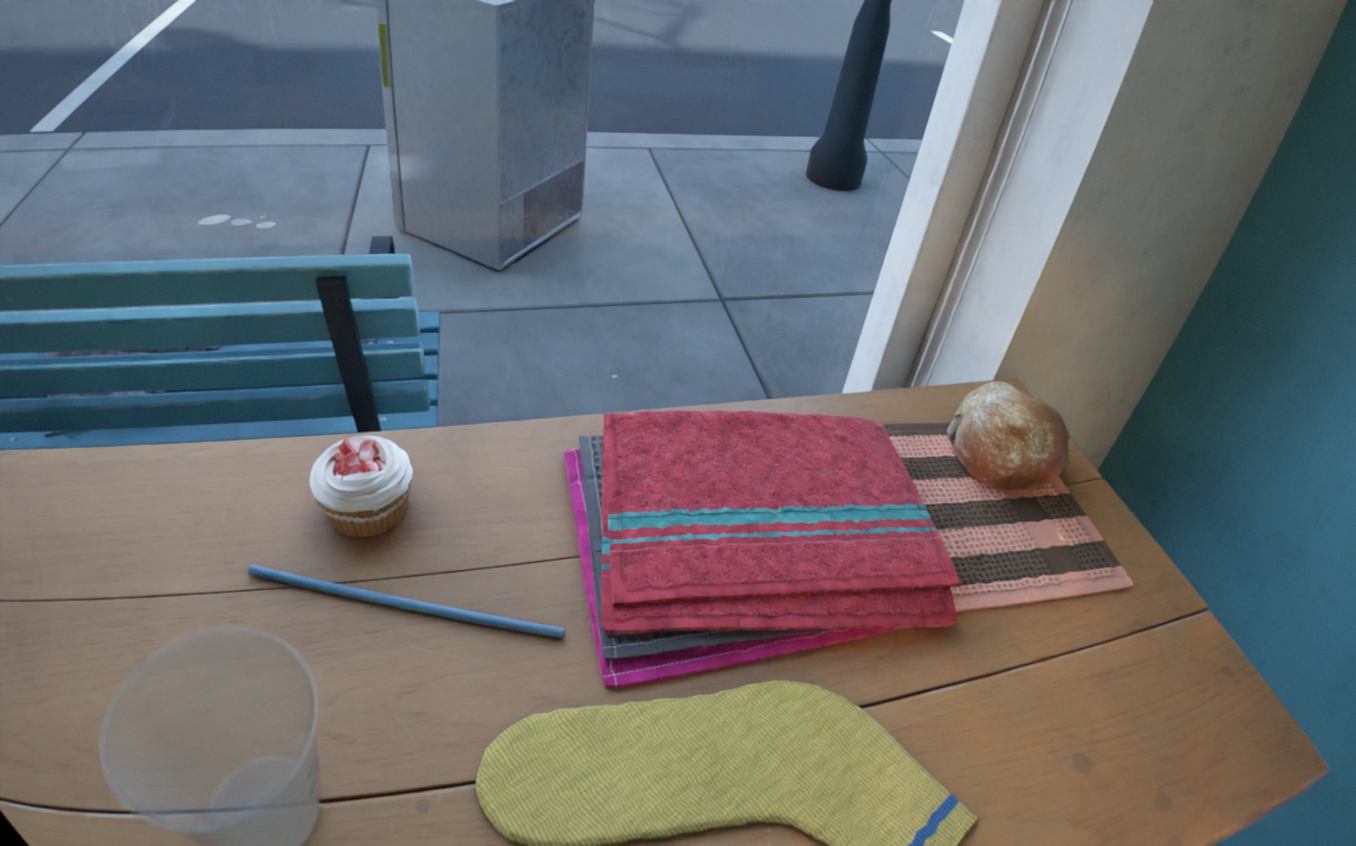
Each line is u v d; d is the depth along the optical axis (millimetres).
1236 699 469
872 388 943
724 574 490
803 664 468
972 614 513
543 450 591
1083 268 730
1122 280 757
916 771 413
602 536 511
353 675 420
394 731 397
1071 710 457
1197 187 709
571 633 465
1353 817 584
